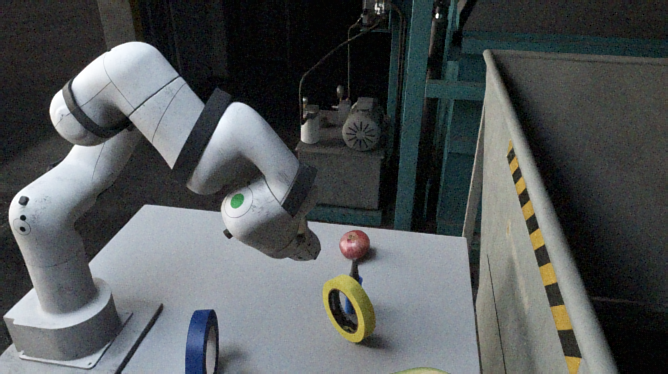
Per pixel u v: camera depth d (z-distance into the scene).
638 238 1.513
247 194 0.629
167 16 3.603
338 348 0.851
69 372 0.786
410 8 2.818
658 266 1.477
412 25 2.011
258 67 5.138
